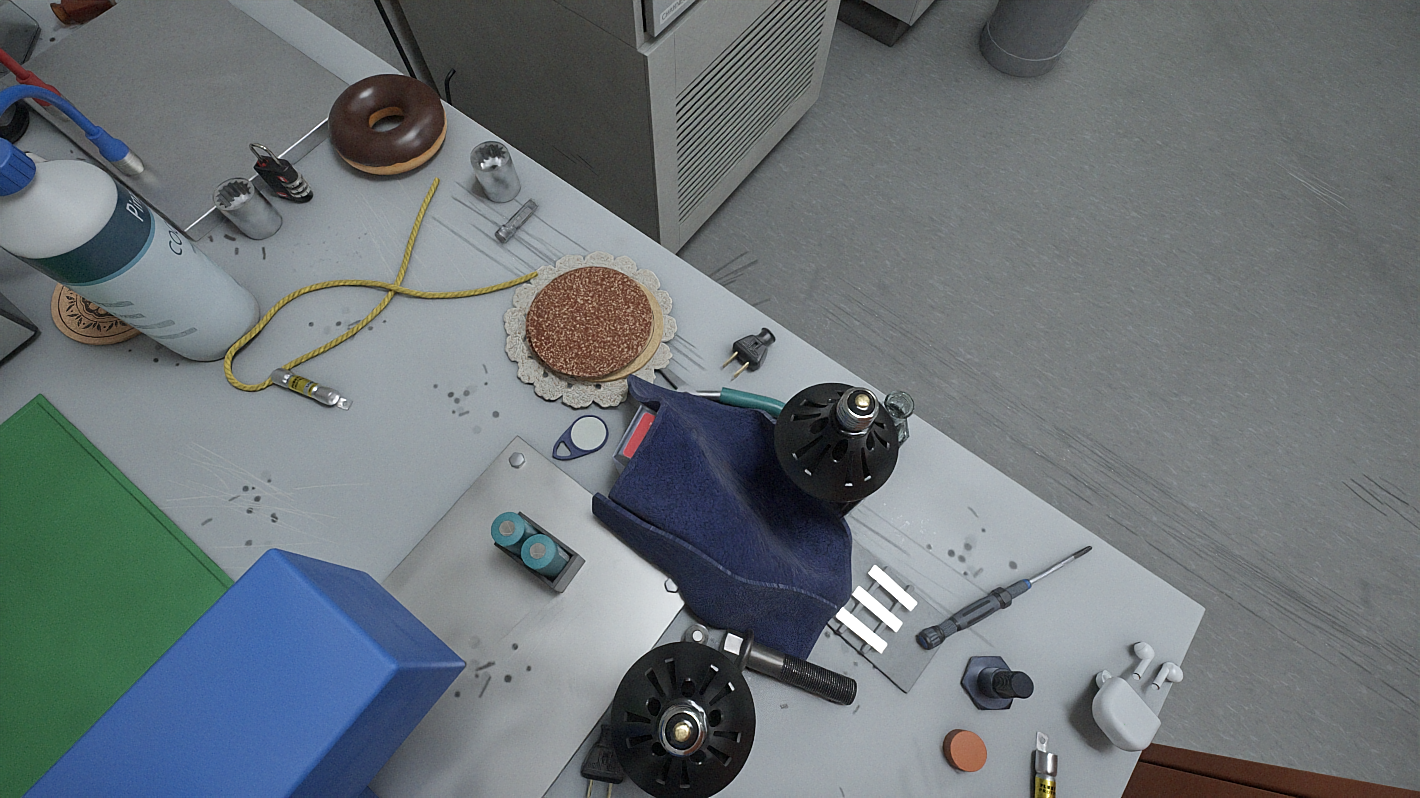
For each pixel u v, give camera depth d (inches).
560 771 17.03
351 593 10.66
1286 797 16.66
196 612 18.65
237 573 19.14
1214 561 50.95
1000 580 19.44
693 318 22.45
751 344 21.46
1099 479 53.19
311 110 24.68
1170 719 46.82
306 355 21.47
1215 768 19.31
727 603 17.59
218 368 21.48
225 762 8.80
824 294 59.04
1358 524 52.20
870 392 14.02
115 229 16.55
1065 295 59.43
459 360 21.73
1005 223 62.19
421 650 10.70
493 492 19.66
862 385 21.65
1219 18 72.70
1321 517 52.36
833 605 18.11
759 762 17.59
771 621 18.34
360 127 23.43
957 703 18.20
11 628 18.41
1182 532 51.73
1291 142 66.40
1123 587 19.42
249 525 19.65
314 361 21.63
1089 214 62.74
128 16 26.27
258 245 23.21
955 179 63.98
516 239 23.49
